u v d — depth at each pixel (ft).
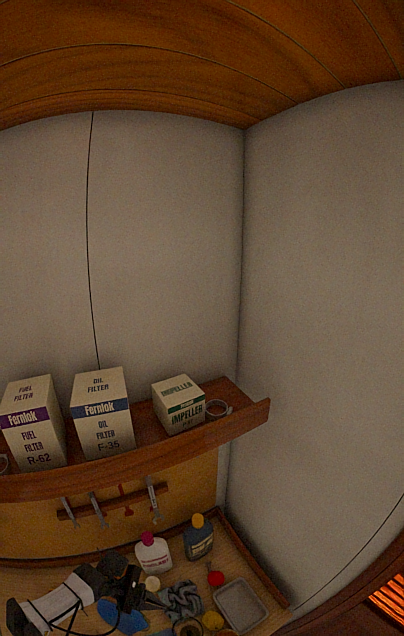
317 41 0.466
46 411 0.916
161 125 1.242
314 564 1.286
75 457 1.101
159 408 1.448
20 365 1.141
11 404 0.847
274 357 1.662
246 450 2.140
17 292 1.047
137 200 1.325
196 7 0.377
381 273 0.867
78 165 1.060
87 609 1.168
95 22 0.334
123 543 1.996
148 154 1.267
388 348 0.872
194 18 0.436
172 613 1.344
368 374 0.986
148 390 1.713
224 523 2.428
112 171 1.186
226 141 1.510
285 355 1.556
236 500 2.450
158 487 1.910
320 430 1.306
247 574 1.861
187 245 1.590
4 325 1.031
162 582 1.739
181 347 1.775
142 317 1.551
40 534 1.344
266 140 1.374
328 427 1.246
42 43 0.296
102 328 1.417
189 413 1.421
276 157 1.334
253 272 1.761
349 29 0.319
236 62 0.727
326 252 1.149
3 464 0.854
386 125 0.623
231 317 1.958
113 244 1.323
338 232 1.054
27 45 0.253
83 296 1.300
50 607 0.513
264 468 1.892
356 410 1.059
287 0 0.293
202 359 1.909
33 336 1.164
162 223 1.454
